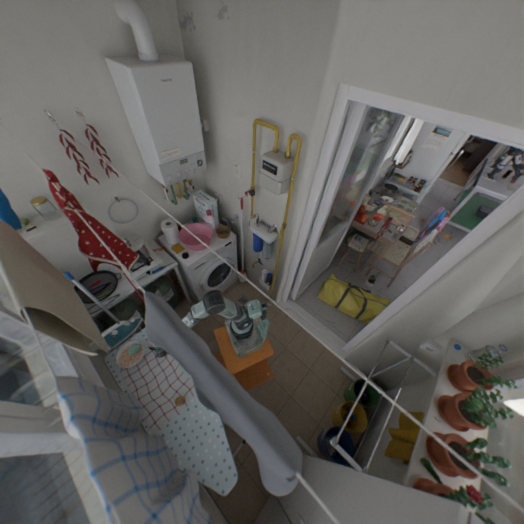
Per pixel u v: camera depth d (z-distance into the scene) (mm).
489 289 1013
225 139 1686
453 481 869
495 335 1107
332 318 2626
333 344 2422
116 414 456
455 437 872
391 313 1626
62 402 366
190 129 1533
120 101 1391
